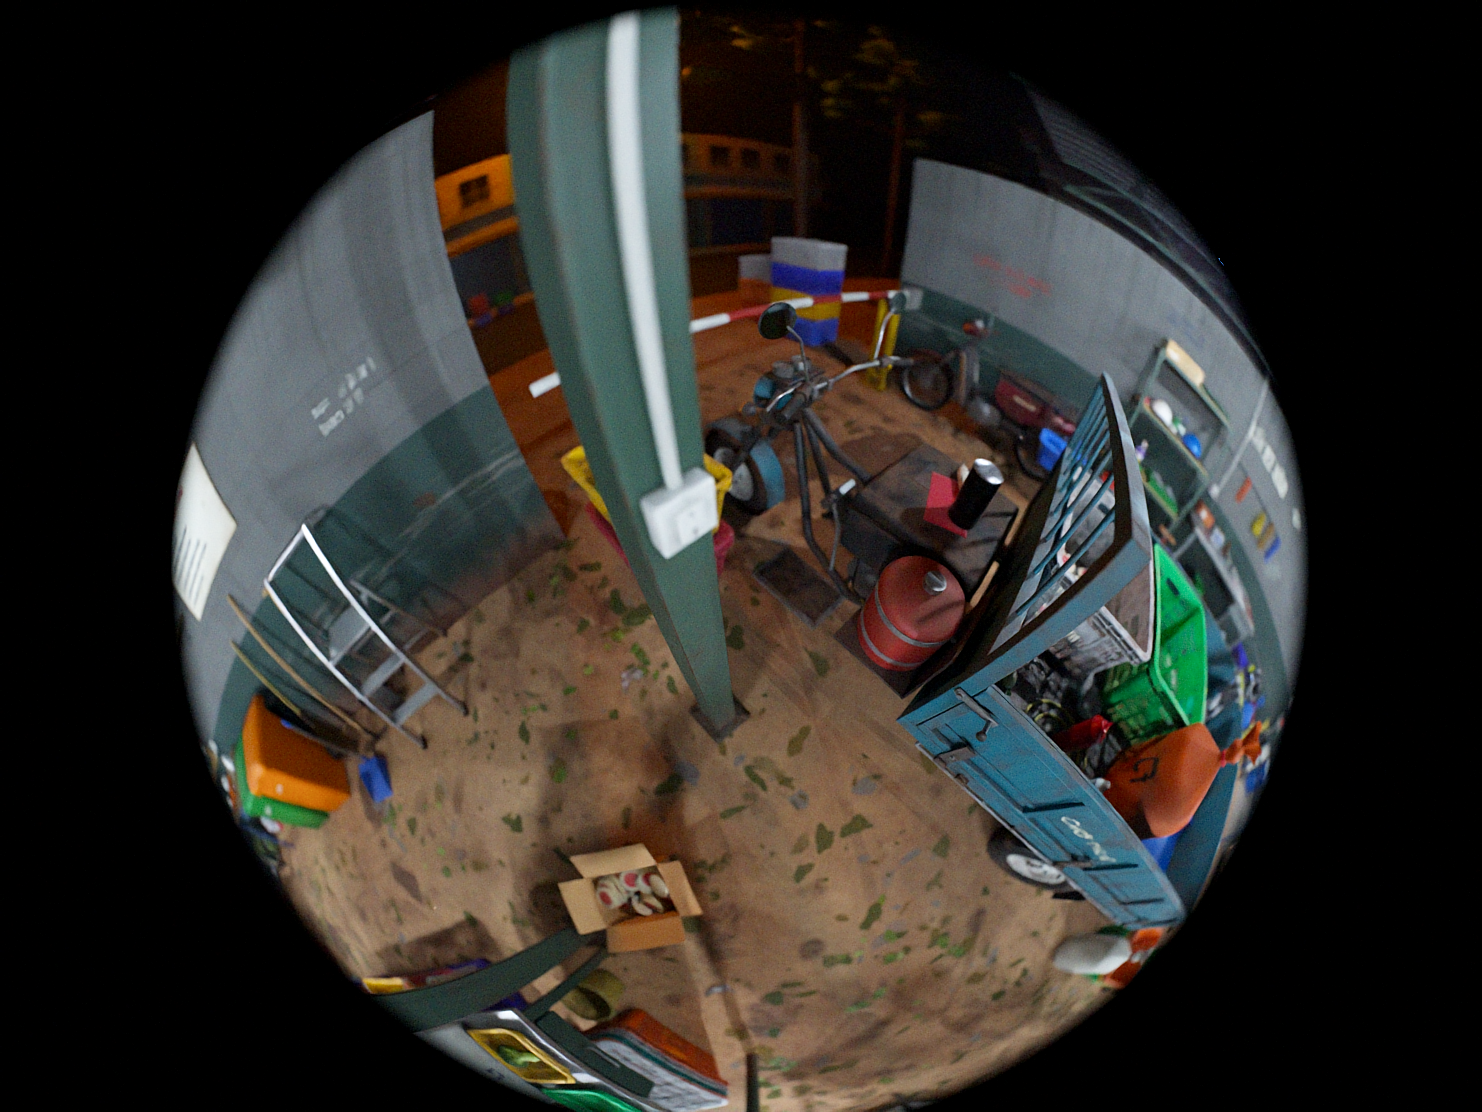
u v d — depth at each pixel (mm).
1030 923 664
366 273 388
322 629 932
